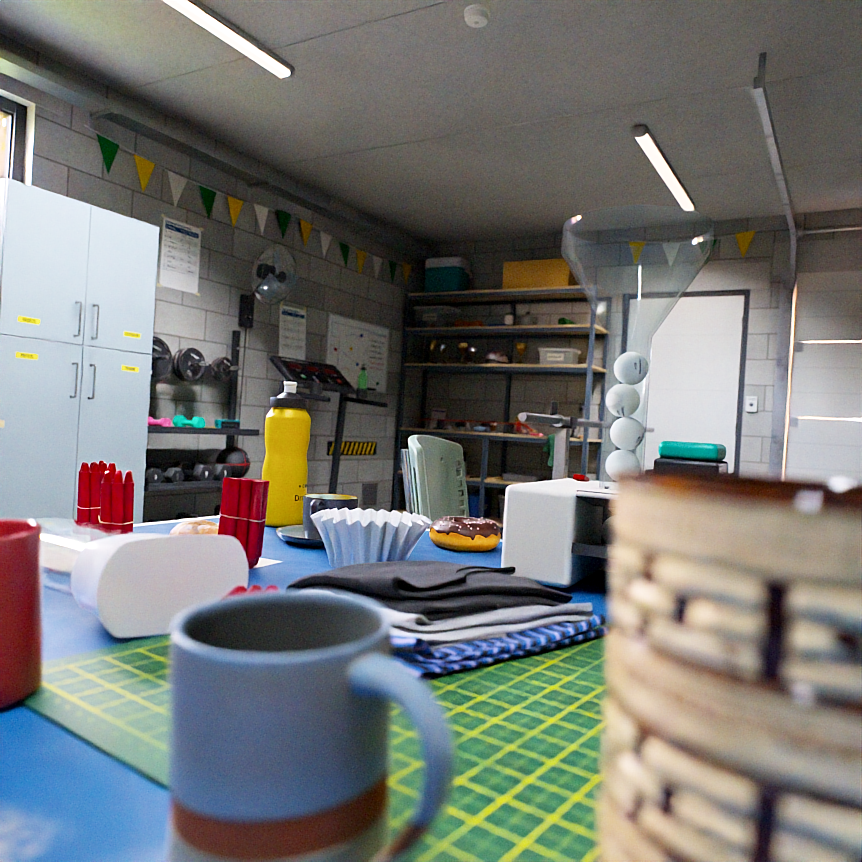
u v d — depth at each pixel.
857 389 5.237
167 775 0.346
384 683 0.237
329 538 0.851
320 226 5.678
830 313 5.335
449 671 0.511
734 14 3.007
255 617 0.307
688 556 0.153
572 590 0.821
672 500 0.157
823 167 4.586
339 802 0.245
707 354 5.850
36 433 3.306
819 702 0.135
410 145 4.630
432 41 3.360
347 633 0.307
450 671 0.512
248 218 5.007
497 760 0.382
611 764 0.180
